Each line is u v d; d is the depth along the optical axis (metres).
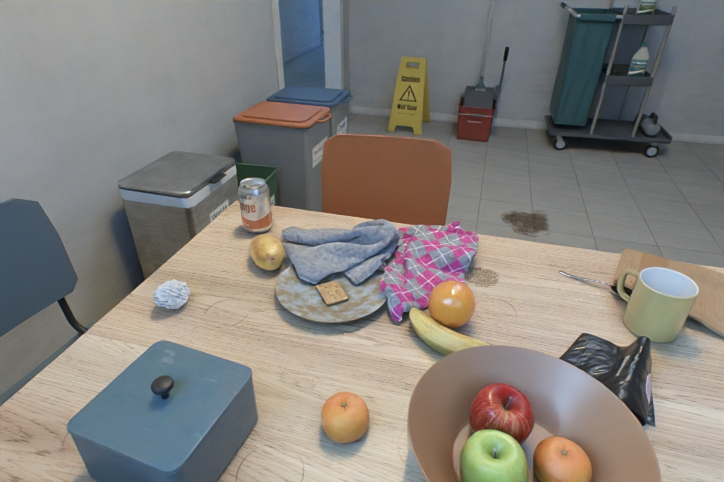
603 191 3.007
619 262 0.963
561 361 0.630
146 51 1.772
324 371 0.709
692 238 2.515
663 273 0.788
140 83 1.765
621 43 3.604
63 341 1.595
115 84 1.650
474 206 2.810
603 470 0.548
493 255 0.988
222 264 0.949
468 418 0.628
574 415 0.604
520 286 0.896
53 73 1.416
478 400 0.581
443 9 3.803
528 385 0.639
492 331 0.788
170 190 1.561
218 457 0.549
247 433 0.606
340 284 0.887
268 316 0.815
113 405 0.543
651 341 0.771
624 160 3.465
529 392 0.637
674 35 3.495
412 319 0.772
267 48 2.689
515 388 0.588
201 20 2.066
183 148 2.070
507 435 0.538
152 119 1.854
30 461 0.582
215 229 1.069
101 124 1.615
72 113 1.499
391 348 0.751
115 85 1.651
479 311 0.832
